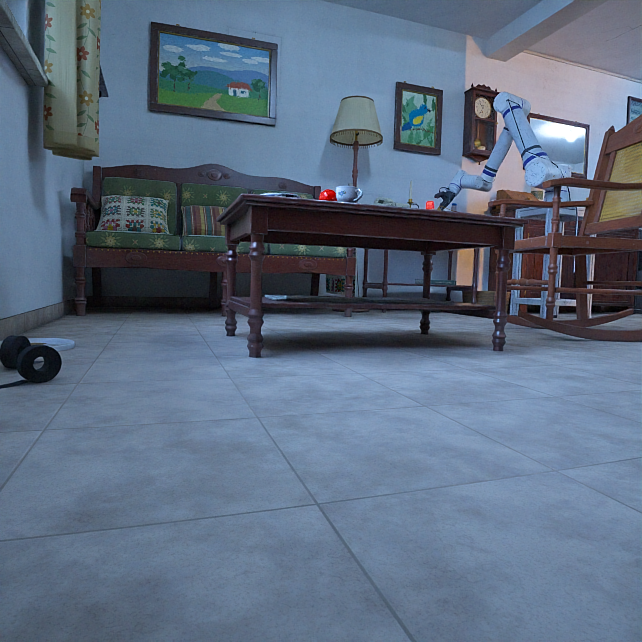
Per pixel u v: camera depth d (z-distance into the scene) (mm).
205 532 409
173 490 488
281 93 3410
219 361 1244
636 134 2200
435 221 1474
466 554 386
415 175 3815
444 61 3812
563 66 4205
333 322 2484
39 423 684
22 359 904
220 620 302
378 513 453
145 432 665
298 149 3487
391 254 3806
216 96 3255
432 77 3789
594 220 2383
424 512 457
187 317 2516
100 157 3065
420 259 3895
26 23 1668
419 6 3478
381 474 546
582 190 4393
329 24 3479
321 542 400
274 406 824
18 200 1638
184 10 3148
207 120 3262
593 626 302
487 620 308
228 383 991
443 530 424
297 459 585
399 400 892
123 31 3039
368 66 3606
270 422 732
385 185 3737
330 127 3551
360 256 3721
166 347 1454
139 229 2750
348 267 2853
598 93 4363
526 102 3237
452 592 337
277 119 3418
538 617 311
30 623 290
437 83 3808
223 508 453
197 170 3197
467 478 541
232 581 343
